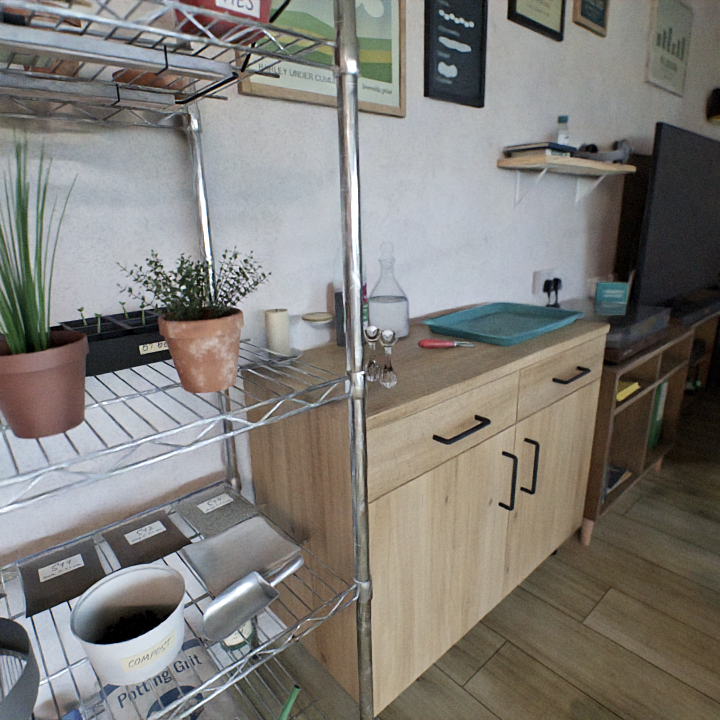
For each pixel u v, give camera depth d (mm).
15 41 427
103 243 824
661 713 1025
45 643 891
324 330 1188
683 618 1267
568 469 1326
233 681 609
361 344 625
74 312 816
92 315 836
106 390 876
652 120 2258
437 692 1095
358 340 621
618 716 1024
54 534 865
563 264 1942
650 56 2069
